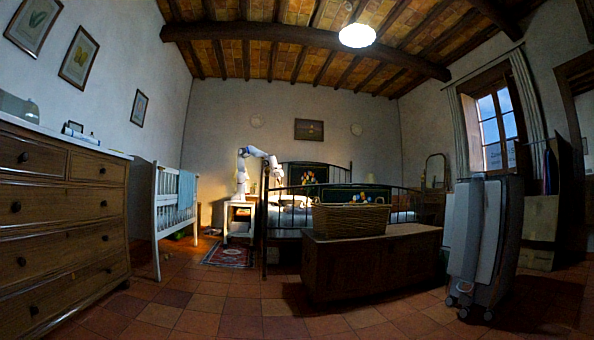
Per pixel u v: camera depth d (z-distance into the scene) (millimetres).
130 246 1845
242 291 1444
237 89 3964
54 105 768
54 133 499
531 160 1340
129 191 1374
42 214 431
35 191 402
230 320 1016
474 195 877
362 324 982
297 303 1305
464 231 921
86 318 559
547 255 735
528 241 1006
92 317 595
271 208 2559
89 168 790
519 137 1464
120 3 1155
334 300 1214
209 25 2227
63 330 372
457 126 2611
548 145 1079
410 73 3308
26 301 215
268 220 1972
